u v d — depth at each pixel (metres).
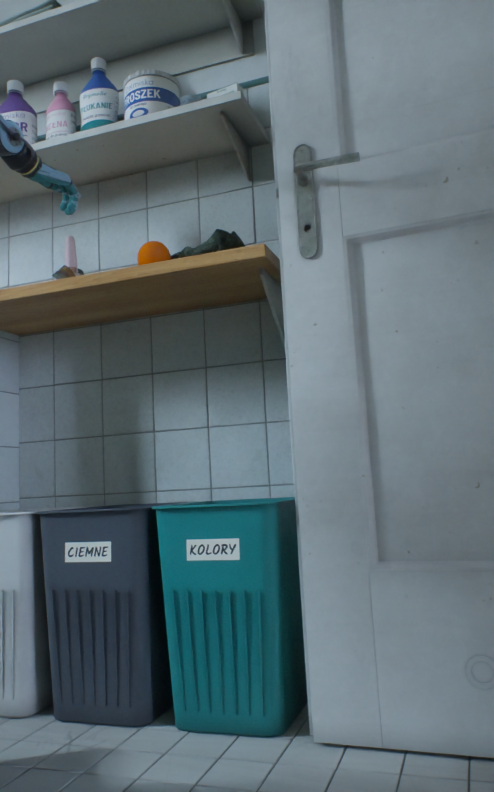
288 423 1.588
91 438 1.762
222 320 1.679
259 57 1.748
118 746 1.210
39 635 1.429
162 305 1.650
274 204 1.672
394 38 1.280
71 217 1.874
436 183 1.201
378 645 1.140
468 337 1.162
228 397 1.648
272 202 1.675
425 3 1.266
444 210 1.190
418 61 1.256
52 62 1.885
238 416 1.633
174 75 1.823
